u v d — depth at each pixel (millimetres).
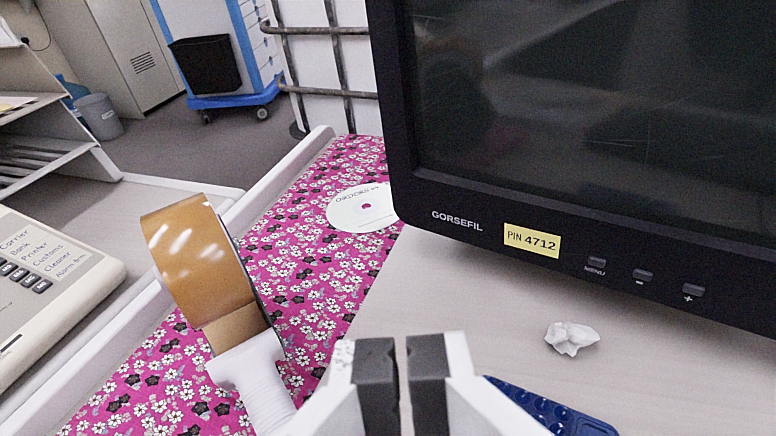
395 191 455
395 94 381
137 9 2916
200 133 2731
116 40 2813
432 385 90
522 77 317
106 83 3009
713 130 266
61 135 675
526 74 314
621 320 407
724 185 281
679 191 300
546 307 431
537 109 324
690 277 319
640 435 325
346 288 490
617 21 262
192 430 378
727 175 277
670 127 279
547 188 361
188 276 298
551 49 294
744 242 297
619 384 359
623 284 357
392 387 91
